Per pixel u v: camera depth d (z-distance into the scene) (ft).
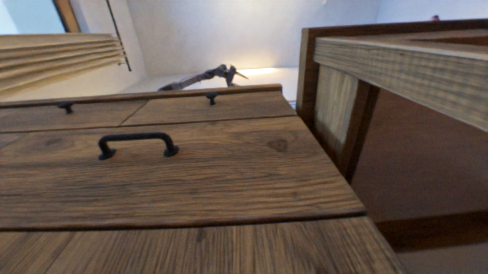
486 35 0.600
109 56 5.439
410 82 0.411
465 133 0.819
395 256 0.355
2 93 2.762
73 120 1.116
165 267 0.370
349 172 0.962
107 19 5.827
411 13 5.824
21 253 0.405
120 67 6.343
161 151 0.758
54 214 0.501
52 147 0.836
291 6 7.132
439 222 1.368
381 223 1.412
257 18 7.310
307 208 0.473
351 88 0.698
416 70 0.395
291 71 7.249
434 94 0.359
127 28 6.905
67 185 0.604
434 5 5.084
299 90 1.100
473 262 1.221
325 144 0.954
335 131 0.841
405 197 1.016
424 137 0.823
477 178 0.964
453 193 1.015
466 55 0.301
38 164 0.720
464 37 0.601
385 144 0.836
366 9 7.200
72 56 4.202
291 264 0.360
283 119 0.949
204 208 0.496
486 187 1.002
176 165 0.670
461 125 0.797
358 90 0.671
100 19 5.516
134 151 0.769
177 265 0.372
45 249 0.412
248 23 7.388
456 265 1.219
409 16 5.905
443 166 0.912
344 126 0.763
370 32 0.904
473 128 0.807
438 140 0.833
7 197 0.565
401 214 1.090
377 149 0.849
